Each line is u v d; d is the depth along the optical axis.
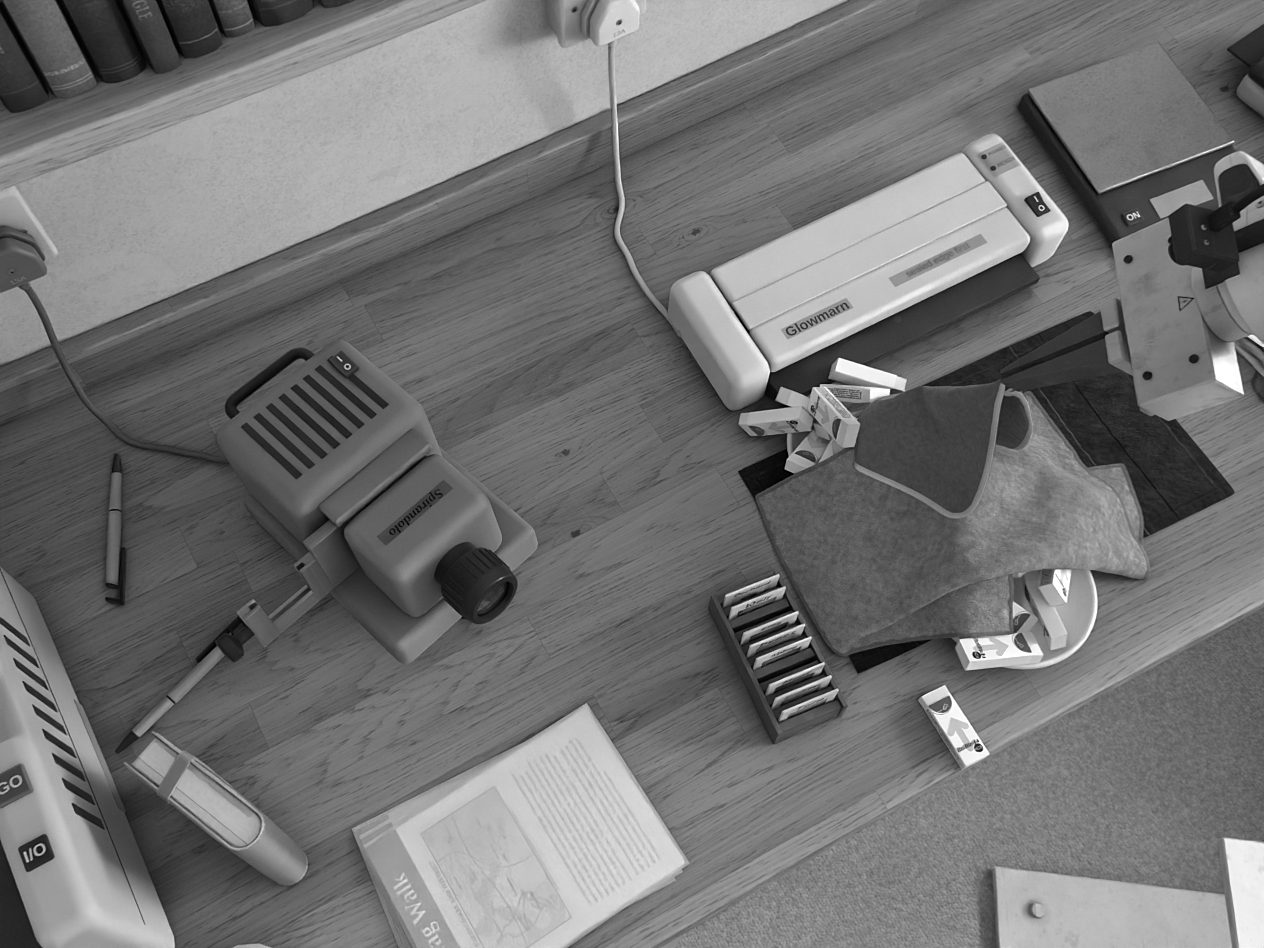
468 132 1.267
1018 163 1.304
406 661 1.109
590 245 1.346
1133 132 1.360
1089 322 1.010
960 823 1.858
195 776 0.969
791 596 1.153
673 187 1.375
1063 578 1.146
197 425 1.260
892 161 1.387
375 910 1.079
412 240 1.326
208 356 1.291
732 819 1.108
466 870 1.086
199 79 0.741
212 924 1.075
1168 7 1.466
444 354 1.293
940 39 1.453
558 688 1.153
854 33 1.419
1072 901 1.802
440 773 1.123
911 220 1.278
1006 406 1.109
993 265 1.278
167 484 1.235
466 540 1.071
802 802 1.114
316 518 1.077
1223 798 1.876
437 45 1.155
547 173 1.346
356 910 1.079
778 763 1.127
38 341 1.218
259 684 1.156
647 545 1.209
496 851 1.092
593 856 1.090
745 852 1.097
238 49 0.750
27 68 0.711
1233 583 1.195
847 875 1.829
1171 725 1.917
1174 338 0.948
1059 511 1.161
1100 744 1.905
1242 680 1.945
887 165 1.385
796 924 1.803
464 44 1.170
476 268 1.334
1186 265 0.956
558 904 1.075
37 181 1.067
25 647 1.052
